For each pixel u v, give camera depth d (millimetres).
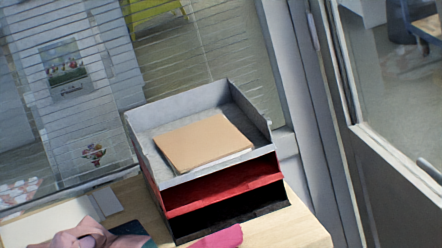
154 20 7225
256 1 2570
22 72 5519
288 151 2660
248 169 2255
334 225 2753
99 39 2853
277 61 2574
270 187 2300
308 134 2655
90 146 2876
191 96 2438
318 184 2705
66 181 2909
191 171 2152
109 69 2886
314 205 2721
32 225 2432
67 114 2851
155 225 2282
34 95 2813
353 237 2778
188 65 6148
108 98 2866
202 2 7330
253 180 2199
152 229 2268
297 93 2613
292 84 2603
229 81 2408
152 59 6432
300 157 2678
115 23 5559
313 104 2633
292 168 2689
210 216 2247
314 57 2595
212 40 6470
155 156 2280
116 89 5671
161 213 2272
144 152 2149
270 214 2191
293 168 2689
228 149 2177
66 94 2813
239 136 2227
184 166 2156
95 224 2276
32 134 5636
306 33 2570
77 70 2800
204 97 2446
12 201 4947
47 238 2348
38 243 2337
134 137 2301
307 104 2629
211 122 2343
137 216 2346
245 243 2105
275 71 2626
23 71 5518
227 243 2076
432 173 1867
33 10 2743
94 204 2462
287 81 2597
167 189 2268
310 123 2647
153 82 6031
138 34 7012
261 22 2594
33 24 2755
